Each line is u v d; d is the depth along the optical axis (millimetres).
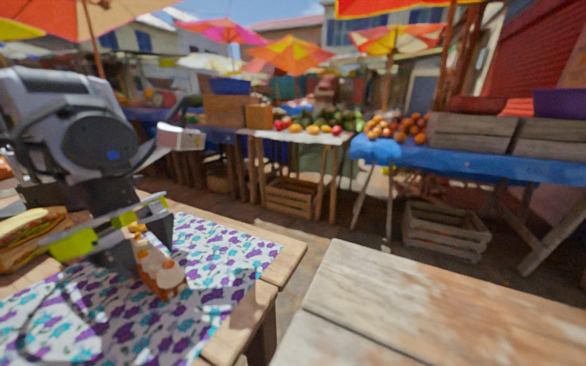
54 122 213
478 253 1324
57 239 201
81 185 235
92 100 215
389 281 284
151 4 3095
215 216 480
